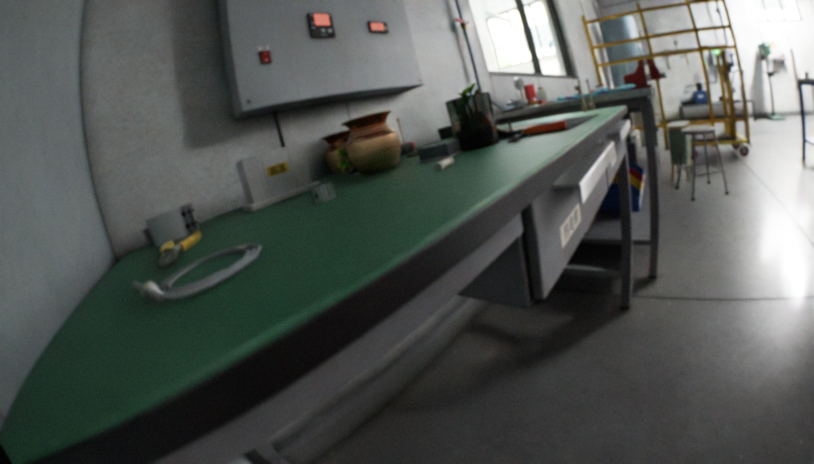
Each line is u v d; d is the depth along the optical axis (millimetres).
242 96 550
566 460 538
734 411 403
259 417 100
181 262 217
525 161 284
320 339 101
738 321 675
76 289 176
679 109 4927
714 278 946
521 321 1192
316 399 123
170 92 485
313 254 162
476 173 284
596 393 719
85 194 297
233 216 466
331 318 106
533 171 243
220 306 113
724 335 664
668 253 1274
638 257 1351
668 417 521
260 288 127
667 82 4985
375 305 121
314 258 155
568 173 356
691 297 920
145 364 67
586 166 367
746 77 3703
